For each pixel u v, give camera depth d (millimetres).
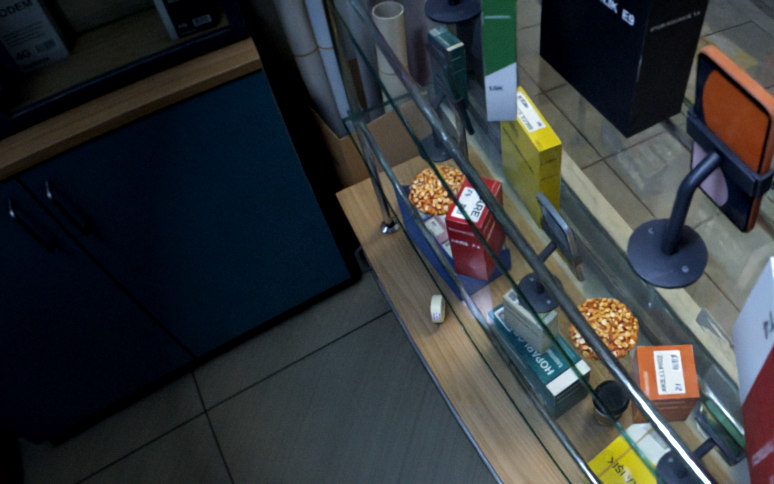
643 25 464
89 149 799
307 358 1475
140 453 1205
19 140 724
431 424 1463
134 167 887
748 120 377
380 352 1540
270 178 1143
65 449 1144
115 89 829
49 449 1129
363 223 1232
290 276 1381
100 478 1139
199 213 1061
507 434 1050
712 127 421
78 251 891
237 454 1282
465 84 974
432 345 1114
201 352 1310
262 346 1458
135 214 945
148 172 915
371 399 1460
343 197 1258
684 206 439
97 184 848
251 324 1385
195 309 1211
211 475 1234
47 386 1000
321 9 1005
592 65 546
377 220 1245
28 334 897
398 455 1396
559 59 584
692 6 484
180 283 1132
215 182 1045
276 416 1365
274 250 1285
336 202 1752
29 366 937
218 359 1403
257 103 1003
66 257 878
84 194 838
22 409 976
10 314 842
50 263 857
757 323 408
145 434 1234
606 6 486
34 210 778
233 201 1108
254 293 1324
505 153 901
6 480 989
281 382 1419
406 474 1374
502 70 498
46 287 877
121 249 965
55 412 1054
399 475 1368
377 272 1174
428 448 1425
